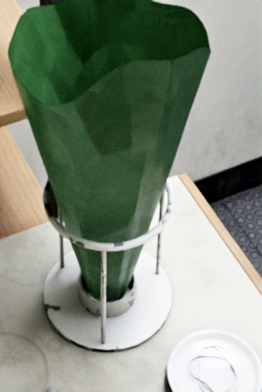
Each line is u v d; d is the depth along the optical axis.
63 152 0.867
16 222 1.368
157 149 0.882
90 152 0.858
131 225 0.968
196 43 0.923
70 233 0.967
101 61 0.993
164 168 0.925
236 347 1.058
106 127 0.833
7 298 1.117
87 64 0.989
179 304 1.117
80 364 1.055
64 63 0.977
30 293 1.123
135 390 1.033
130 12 0.962
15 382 1.037
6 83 1.138
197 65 0.830
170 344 1.077
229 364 1.037
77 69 0.988
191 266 1.158
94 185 0.900
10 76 1.147
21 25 0.909
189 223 1.207
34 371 1.048
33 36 0.929
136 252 1.027
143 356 1.065
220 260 1.165
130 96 0.805
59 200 0.961
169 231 1.197
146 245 1.180
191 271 1.152
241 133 2.386
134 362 1.059
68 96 0.998
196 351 1.055
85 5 0.956
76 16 0.957
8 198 1.400
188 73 0.823
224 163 2.431
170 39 0.952
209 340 1.064
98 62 0.993
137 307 1.105
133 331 1.081
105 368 1.052
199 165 2.387
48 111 0.827
